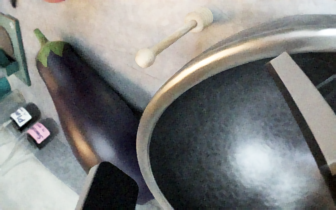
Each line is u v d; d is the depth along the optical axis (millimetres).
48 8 315
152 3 232
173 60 262
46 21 336
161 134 184
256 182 249
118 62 307
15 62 440
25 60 446
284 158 243
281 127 232
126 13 255
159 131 177
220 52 87
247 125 243
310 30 66
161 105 119
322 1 153
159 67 277
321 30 64
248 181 249
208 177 239
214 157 244
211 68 92
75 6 286
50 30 343
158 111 123
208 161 241
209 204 231
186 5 216
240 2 190
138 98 328
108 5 260
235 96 223
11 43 417
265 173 249
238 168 251
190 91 183
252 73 203
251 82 212
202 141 233
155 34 253
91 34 301
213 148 242
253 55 80
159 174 187
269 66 54
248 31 89
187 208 211
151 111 125
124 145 260
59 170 538
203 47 234
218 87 206
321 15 79
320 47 66
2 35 421
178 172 217
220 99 219
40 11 329
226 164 249
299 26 69
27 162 540
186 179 224
